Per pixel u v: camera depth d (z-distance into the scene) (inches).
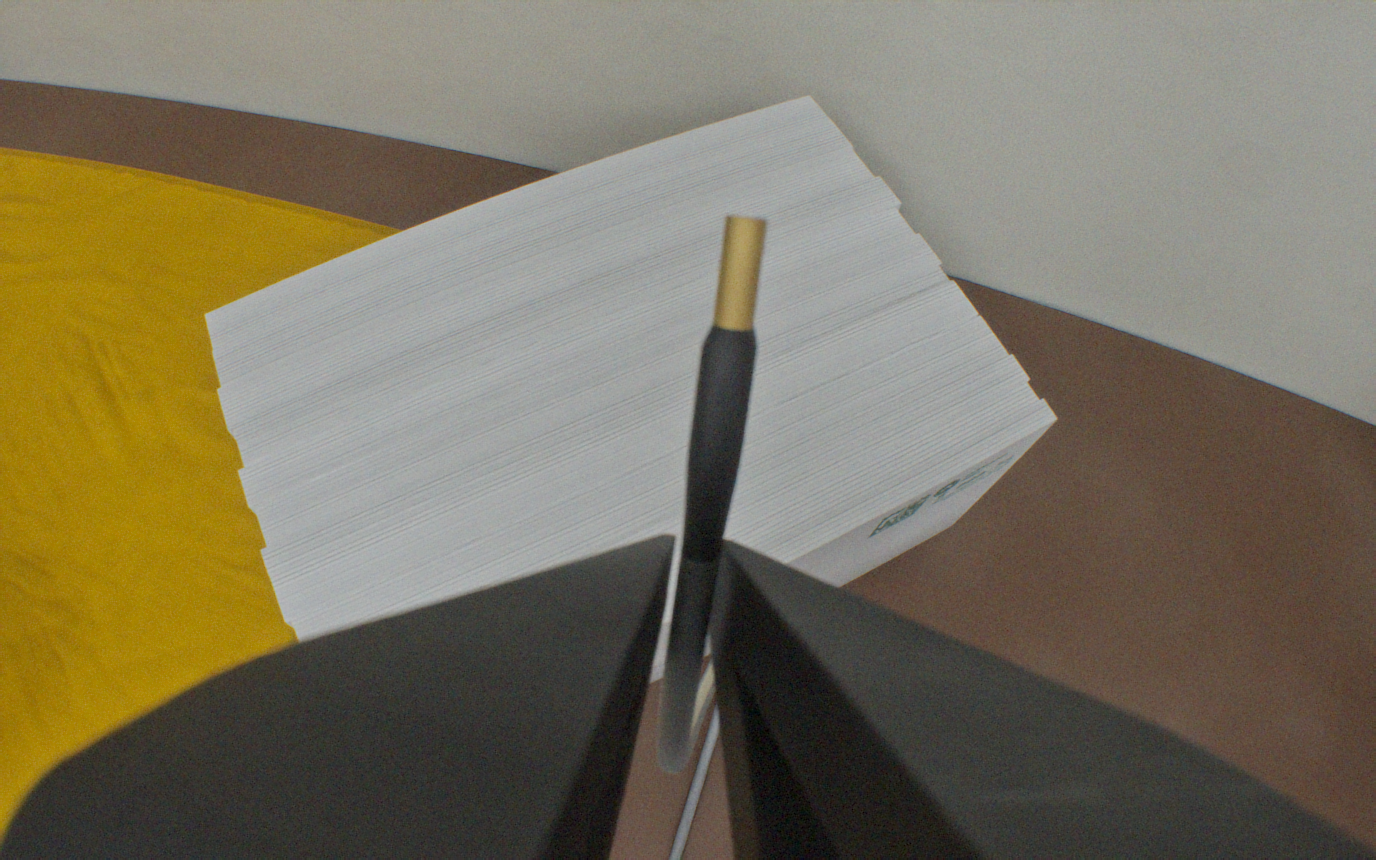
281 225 16.54
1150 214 13.91
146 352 15.12
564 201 11.85
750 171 12.26
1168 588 14.26
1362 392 15.64
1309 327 14.71
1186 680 13.52
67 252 16.07
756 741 3.02
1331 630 13.99
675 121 15.55
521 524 9.84
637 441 10.31
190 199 16.77
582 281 11.23
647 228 11.67
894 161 14.90
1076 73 11.98
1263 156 11.87
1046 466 15.19
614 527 9.89
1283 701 13.36
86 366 14.92
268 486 9.77
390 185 17.13
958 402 10.85
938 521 13.18
